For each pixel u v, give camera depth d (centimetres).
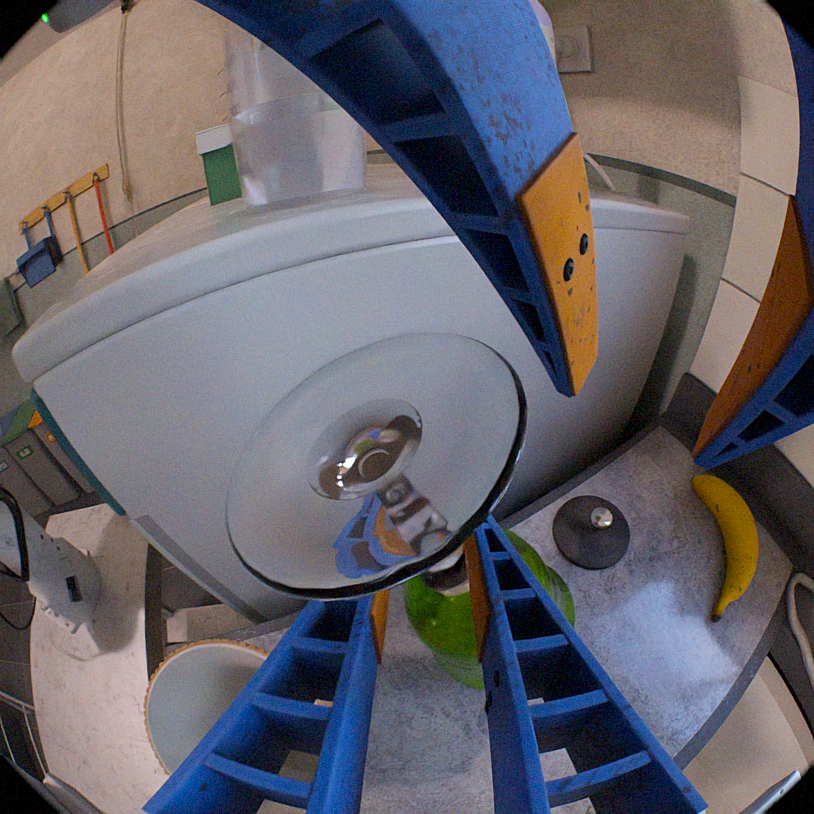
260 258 12.1
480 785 12.1
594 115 30.1
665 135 23.3
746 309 23.9
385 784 12.5
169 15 43.7
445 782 12.5
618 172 32.4
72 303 9.1
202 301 11.9
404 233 14.2
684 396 35.0
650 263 23.9
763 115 9.5
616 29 17.0
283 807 6.7
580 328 5.9
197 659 11.7
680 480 29.6
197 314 12.0
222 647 11.7
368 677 5.4
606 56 21.8
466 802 11.0
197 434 15.1
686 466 30.8
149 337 11.4
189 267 10.8
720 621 17.2
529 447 30.8
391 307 16.2
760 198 16.4
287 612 30.0
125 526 48.3
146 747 18.4
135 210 110.2
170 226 22.9
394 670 19.7
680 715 12.2
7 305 78.6
